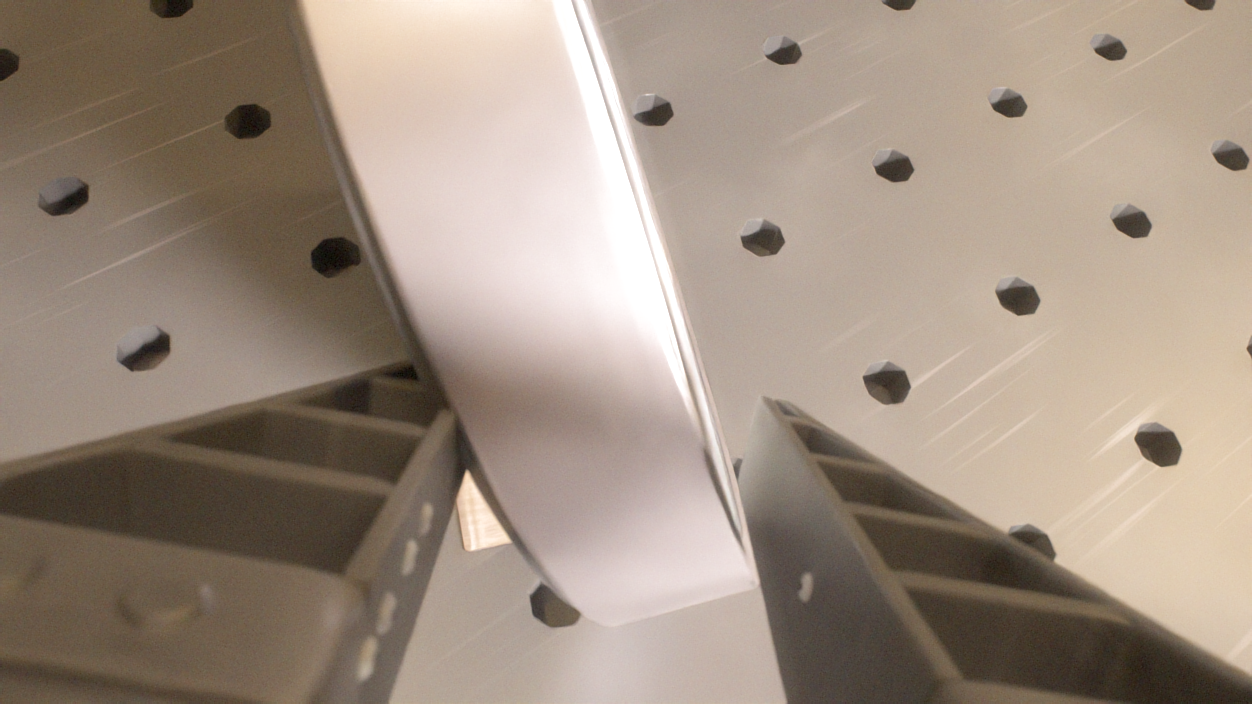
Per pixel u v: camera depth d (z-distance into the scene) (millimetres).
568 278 86
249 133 269
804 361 240
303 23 85
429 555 90
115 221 238
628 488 99
